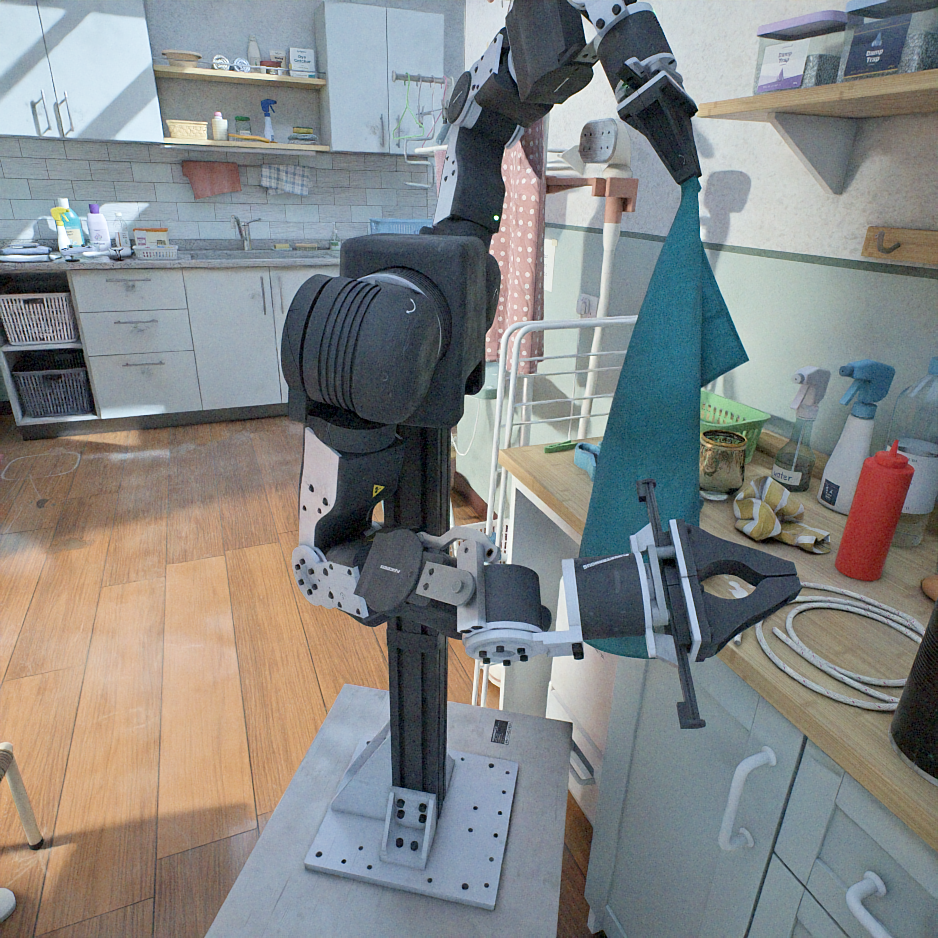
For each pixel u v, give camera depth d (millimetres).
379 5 3737
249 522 2675
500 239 1395
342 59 3505
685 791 876
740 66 1236
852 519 857
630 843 1028
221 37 3517
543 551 1381
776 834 726
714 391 1408
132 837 1389
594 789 1343
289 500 2868
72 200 3531
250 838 1392
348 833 880
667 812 922
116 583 2250
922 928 579
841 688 677
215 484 3000
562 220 1885
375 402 470
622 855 1057
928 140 946
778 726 697
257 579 2294
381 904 805
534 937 775
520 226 1306
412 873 832
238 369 3635
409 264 574
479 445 2704
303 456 557
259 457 3305
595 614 425
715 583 852
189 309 3427
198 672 1855
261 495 2907
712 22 1285
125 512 2727
